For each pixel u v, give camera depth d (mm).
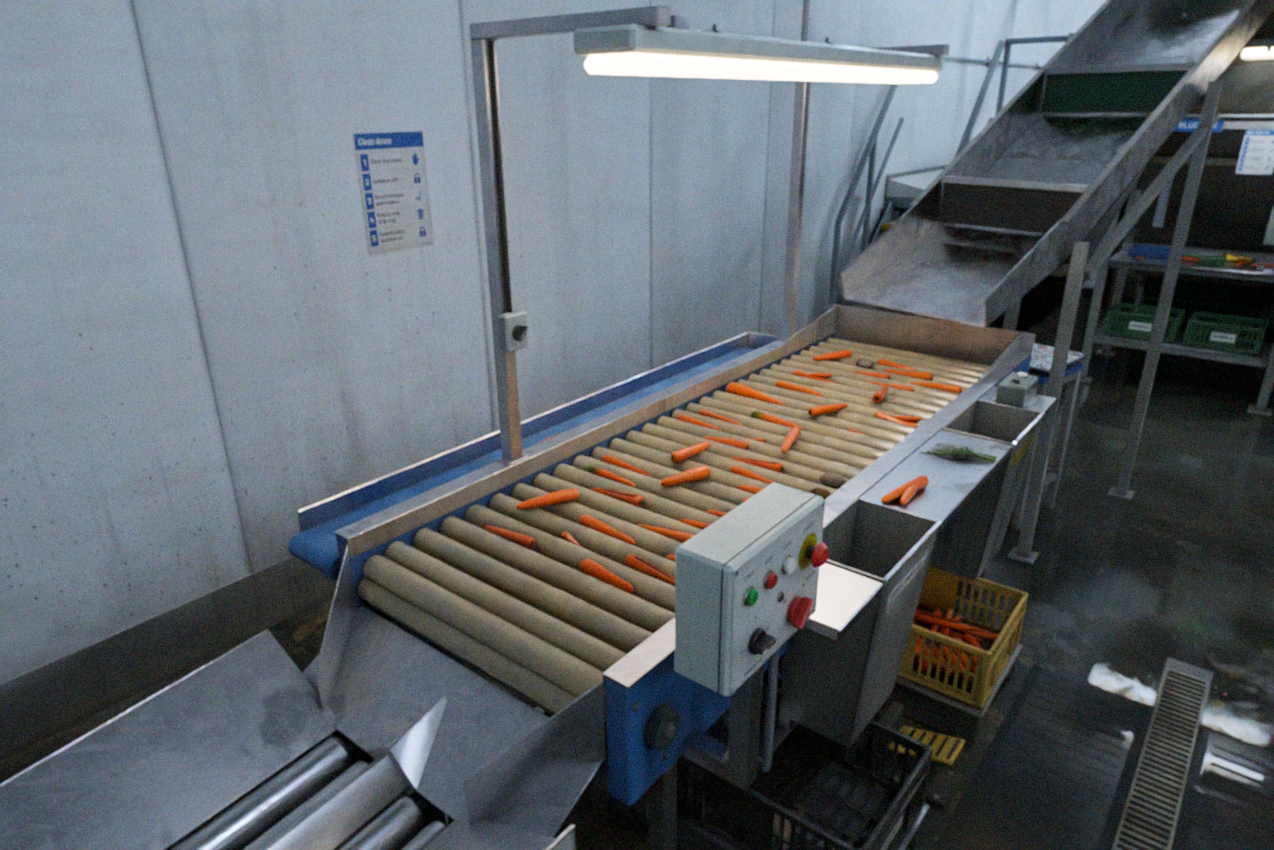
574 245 3859
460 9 3087
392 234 3071
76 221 2275
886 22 5877
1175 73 3314
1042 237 3166
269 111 2619
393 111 2964
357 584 1768
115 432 2474
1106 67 3487
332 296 2937
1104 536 3614
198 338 2603
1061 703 2604
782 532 1212
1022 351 2960
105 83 2256
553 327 3871
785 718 1891
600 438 2319
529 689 1456
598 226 3961
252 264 2686
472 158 3286
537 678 1455
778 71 1848
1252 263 5048
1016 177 3505
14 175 2144
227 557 2845
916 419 2464
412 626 1657
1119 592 3203
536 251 3675
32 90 2134
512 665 1491
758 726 1379
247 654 1643
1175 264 3562
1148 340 5336
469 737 1475
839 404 2549
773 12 4726
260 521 2912
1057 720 2533
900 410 2575
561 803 1337
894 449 2137
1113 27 3957
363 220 2966
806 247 5684
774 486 1347
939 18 6595
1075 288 3017
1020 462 2336
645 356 4495
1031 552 3469
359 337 3061
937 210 3475
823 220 5794
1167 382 5568
